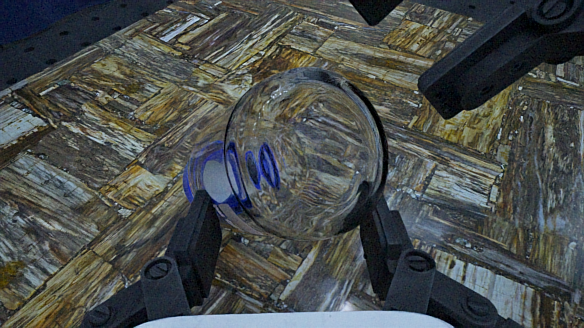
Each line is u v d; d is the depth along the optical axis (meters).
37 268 0.261
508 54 0.120
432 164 0.328
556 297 0.248
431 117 0.371
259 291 0.250
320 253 0.270
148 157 0.334
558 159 0.333
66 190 0.308
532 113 0.375
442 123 0.365
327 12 0.522
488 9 0.531
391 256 0.127
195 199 0.150
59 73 0.421
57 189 0.309
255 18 0.509
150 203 0.299
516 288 0.252
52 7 0.494
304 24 0.498
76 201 0.301
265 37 0.475
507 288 0.252
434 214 0.293
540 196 0.305
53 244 0.274
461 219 0.290
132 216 0.291
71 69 0.426
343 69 0.427
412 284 0.112
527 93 0.398
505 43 0.122
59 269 0.261
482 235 0.280
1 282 0.254
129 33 0.482
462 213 0.293
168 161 0.330
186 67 0.429
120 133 0.355
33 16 0.474
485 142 0.347
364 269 0.261
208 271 0.145
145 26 0.494
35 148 0.341
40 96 0.393
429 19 0.508
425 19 0.508
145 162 0.329
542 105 0.384
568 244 0.275
